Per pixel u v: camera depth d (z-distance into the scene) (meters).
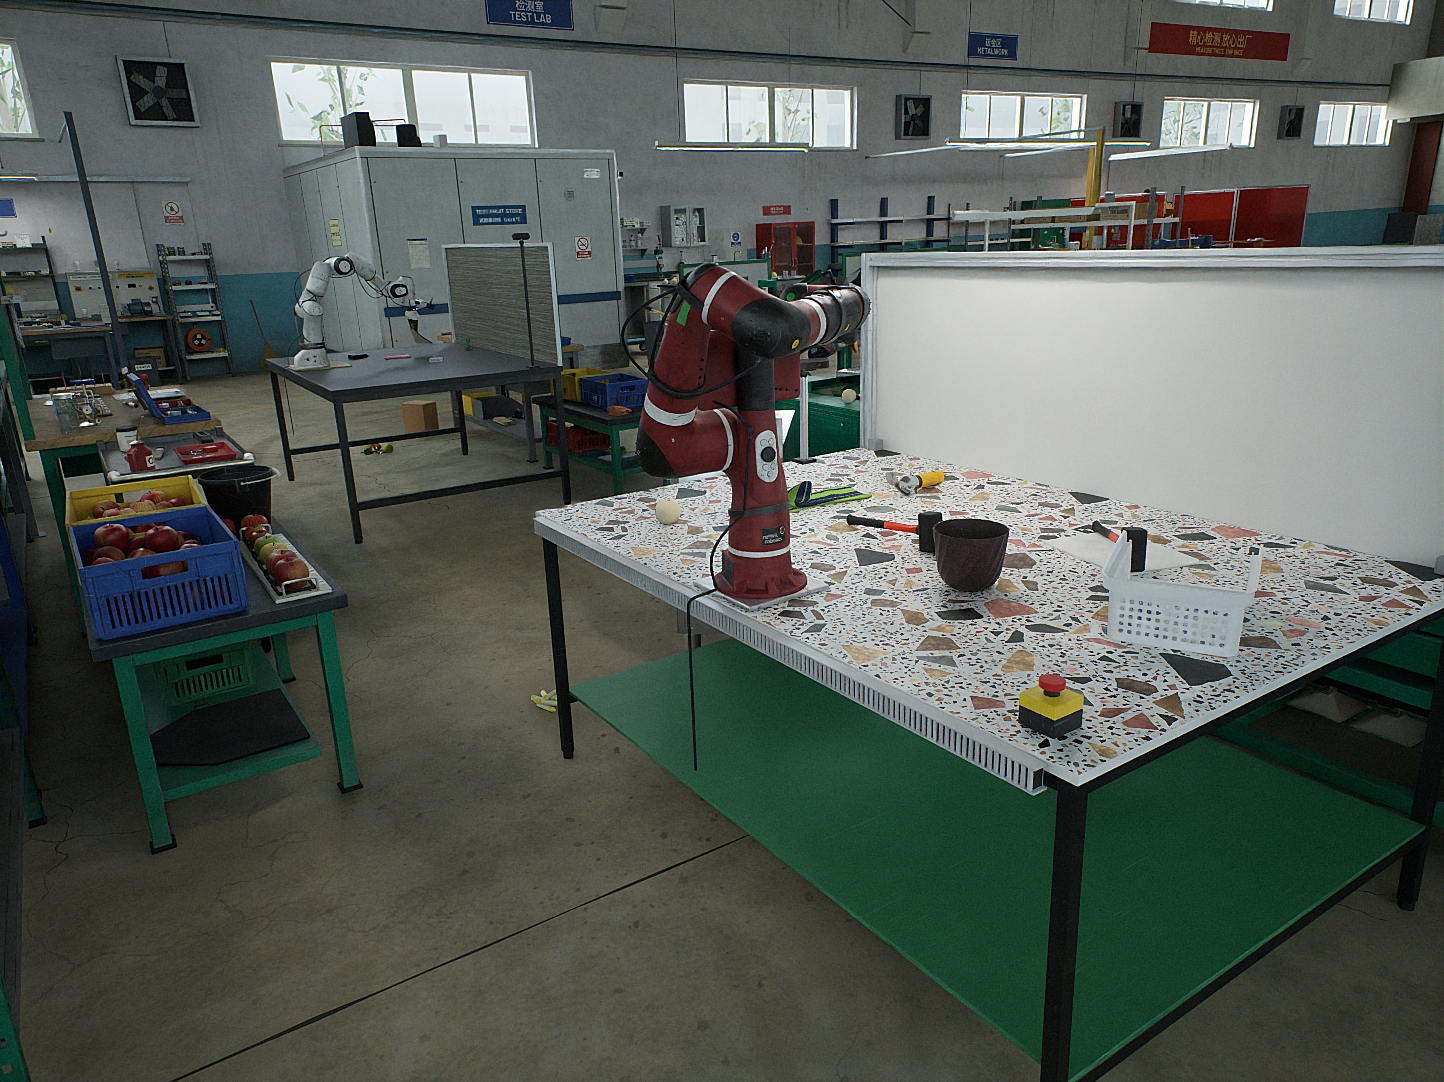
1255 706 1.712
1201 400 2.543
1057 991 1.576
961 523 2.227
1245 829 2.276
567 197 11.263
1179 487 2.638
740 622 2.055
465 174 10.635
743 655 3.287
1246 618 1.965
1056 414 2.909
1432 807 2.271
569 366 7.310
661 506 2.716
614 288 11.856
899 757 2.626
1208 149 18.731
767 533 2.135
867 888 2.119
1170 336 2.578
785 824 2.353
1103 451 2.804
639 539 2.622
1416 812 2.284
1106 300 2.707
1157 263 2.527
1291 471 2.396
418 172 10.377
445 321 10.868
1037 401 2.955
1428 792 2.255
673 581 2.307
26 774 3.020
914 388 3.357
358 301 11.045
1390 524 2.245
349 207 10.606
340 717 2.949
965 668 1.794
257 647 3.676
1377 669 2.544
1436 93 25.319
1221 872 2.133
